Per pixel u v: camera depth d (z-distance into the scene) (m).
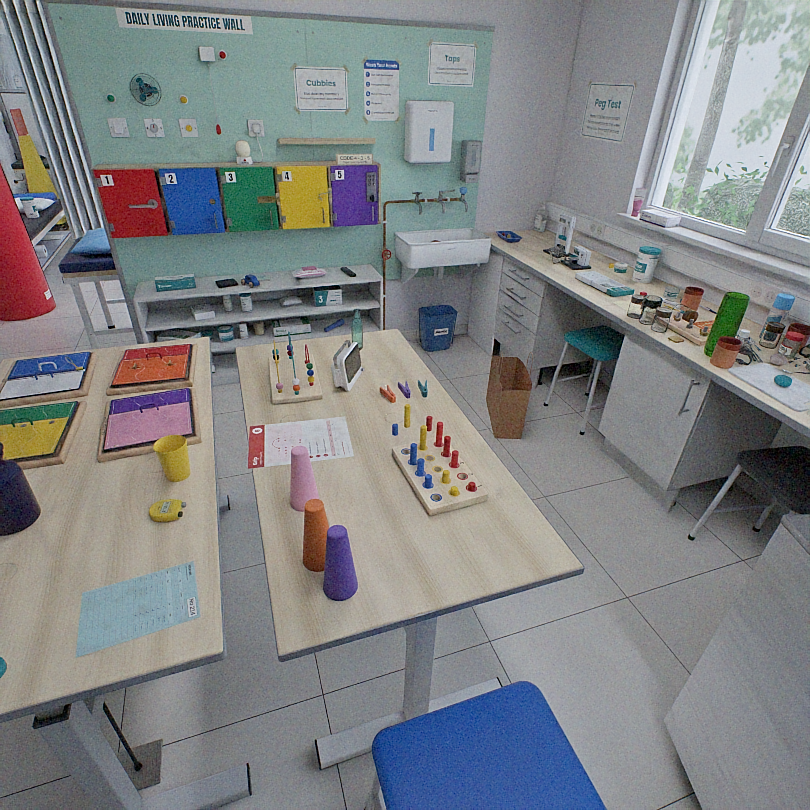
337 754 1.464
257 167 2.774
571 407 3.161
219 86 2.687
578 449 2.798
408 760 1.087
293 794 1.417
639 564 2.135
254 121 2.811
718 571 2.115
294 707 1.613
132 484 1.288
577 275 2.800
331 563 1.043
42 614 0.975
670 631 1.875
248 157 2.801
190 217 2.794
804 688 1.008
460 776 1.066
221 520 2.280
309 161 2.997
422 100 2.990
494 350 3.804
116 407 1.536
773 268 2.202
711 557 2.178
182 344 1.903
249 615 1.883
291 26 2.654
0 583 1.031
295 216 2.969
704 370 1.965
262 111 2.807
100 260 3.149
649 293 2.651
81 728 1.060
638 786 1.457
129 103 2.602
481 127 3.235
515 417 2.788
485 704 1.189
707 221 2.647
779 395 1.779
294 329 3.294
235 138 2.831
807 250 2.167
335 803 1.402
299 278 3.178
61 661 0.899
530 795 1.041
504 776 1.068
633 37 2.770
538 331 3.112
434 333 3.662
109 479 1.302
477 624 1.878
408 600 1.094
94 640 0.933
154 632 0.950
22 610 0.981
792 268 2.167
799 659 1.021
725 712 1.241
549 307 3.042
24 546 1.112
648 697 1.670
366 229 3.333
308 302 3.321
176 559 1.094
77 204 4.811
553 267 2.983
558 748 1.115
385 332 2.248
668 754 1.529
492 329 3.624
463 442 1.578
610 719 1.609
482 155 3.359
